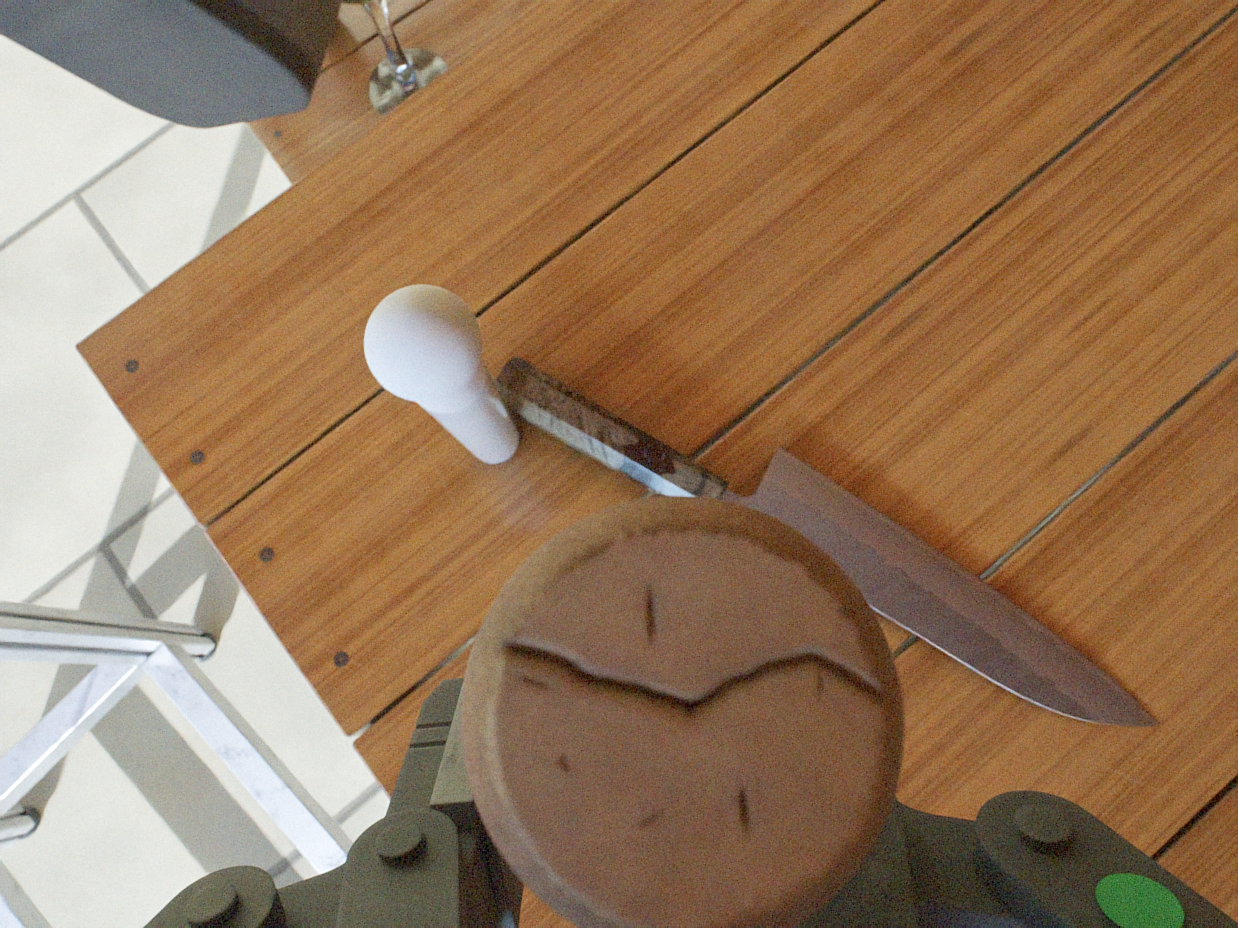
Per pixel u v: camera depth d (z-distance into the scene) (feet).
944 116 1.551
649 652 0.171
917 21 1.601
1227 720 1.283
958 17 1.597
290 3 0.166
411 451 1.471
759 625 0.172
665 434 1.447
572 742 0.167
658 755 0.167
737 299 1.495
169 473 1.492
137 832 3.647
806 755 0.168
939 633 1.323
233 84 0.183
